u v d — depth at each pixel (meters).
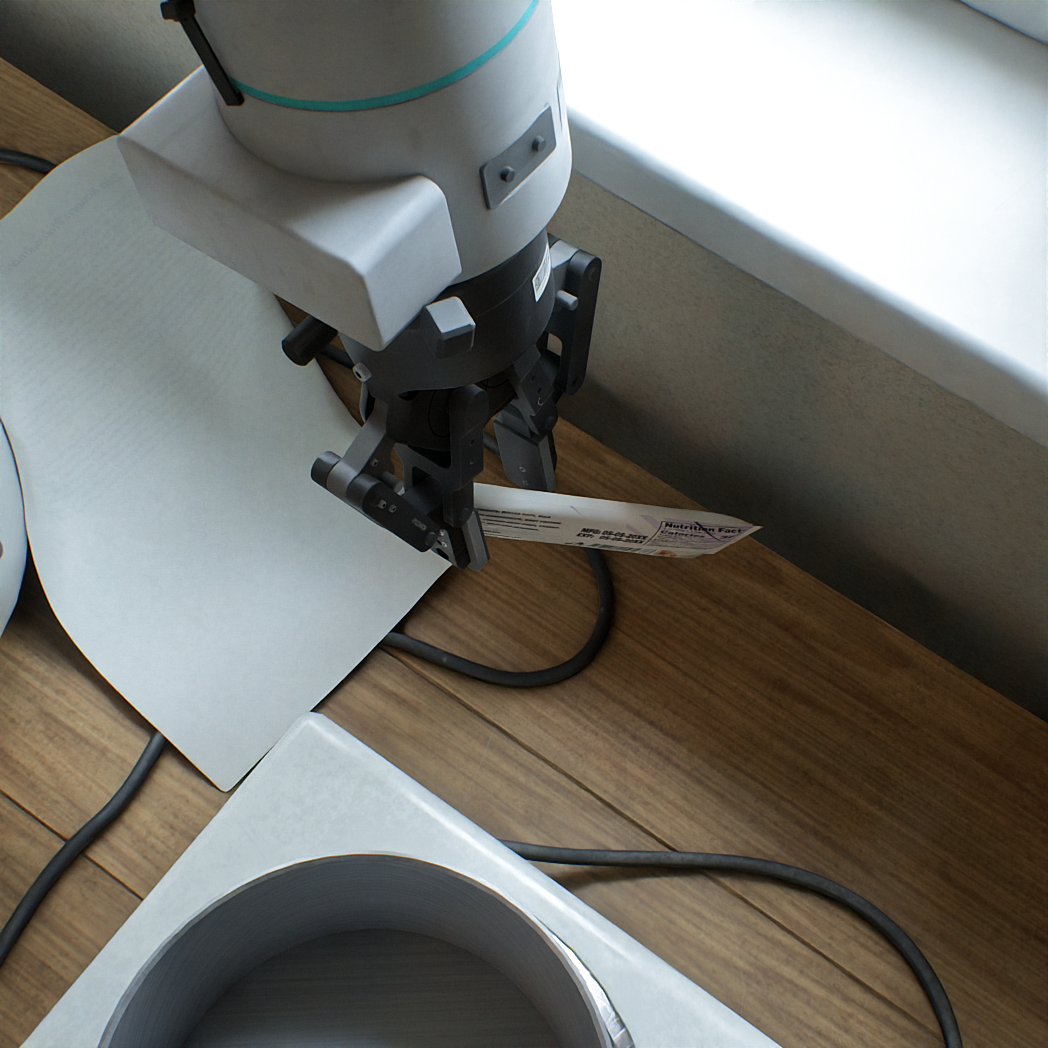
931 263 0.558
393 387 0.544
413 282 0.455
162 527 0.760
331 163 0.445
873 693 0.737
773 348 0.737
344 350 0.808
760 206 0.567
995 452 0.697
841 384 0.727
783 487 0.821
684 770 0.718
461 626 0.745
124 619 0.737
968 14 0.608
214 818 0.638
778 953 0.684
